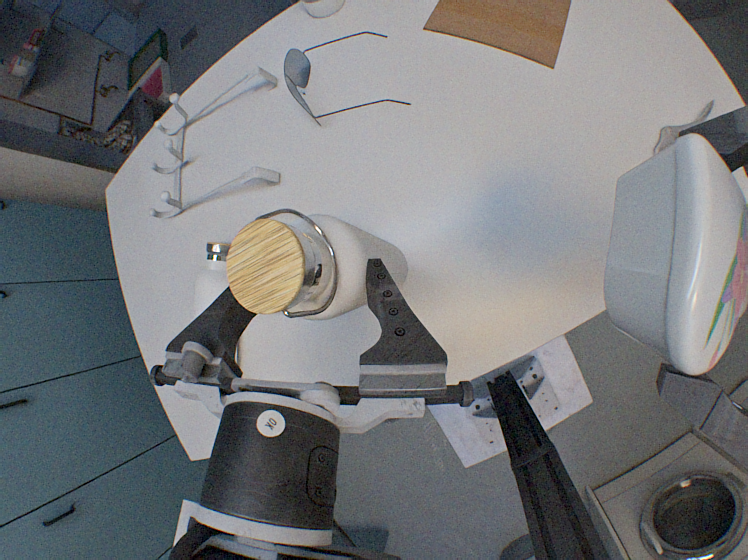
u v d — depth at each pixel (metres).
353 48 0.382
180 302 0.482
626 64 0.274
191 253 0.470
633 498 0.713
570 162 0.315
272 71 0.420
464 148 0.351
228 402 0.106
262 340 0.434
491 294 0.350
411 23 0.357
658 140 0.273
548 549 0.162
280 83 0.416
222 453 0.086
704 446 0.635
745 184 0.221
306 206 0.408
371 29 0.374
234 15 1.332
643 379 0.874
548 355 0.569
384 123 0.375
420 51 0.357
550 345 0.568
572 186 0.317
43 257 0.540
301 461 0.090
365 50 0.378
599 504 0.785
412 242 0.372
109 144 1.083
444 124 0.355
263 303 0.131
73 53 0.977
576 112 0.307
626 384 0.897
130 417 0.655
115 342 0.721
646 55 0.259
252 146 0.430
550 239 0.328
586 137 0.306
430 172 0.363
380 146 0.378
